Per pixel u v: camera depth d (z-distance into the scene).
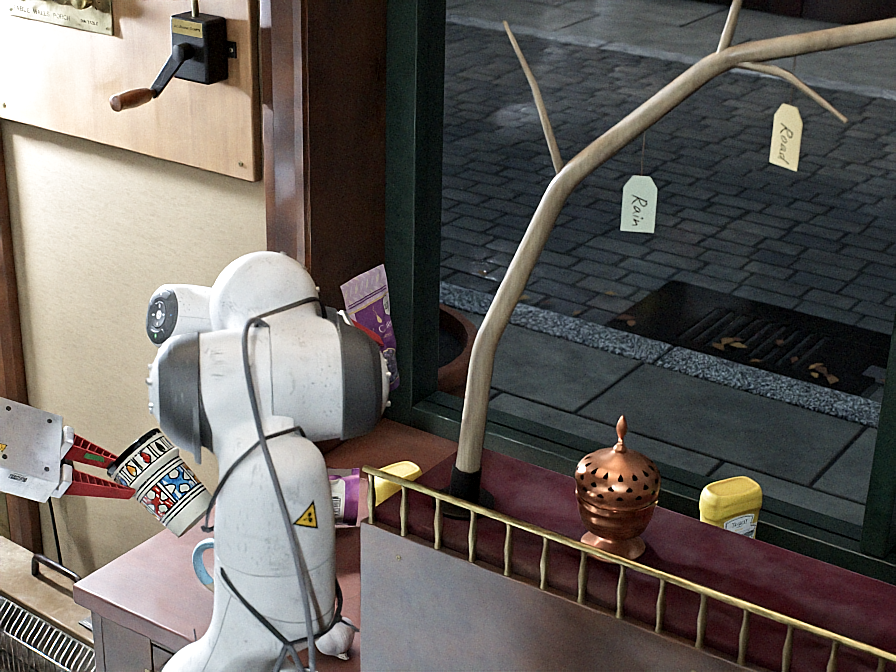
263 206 2.257
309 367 1.397
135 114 2.317
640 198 1.487
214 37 2.137
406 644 1.757
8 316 2.650
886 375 1.990
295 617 1.386
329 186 2.230
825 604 1.579
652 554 1.660
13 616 2.584
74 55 2.350
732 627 1.539
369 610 1.773
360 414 1.413
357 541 2.161
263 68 2.140
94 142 2.416
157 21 2.228
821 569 1.640
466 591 1.676
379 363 1.423
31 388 2.719
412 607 1.732
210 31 2.128
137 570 2.081
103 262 2.498
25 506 2.807
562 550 1.663
